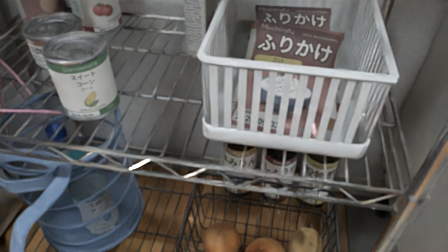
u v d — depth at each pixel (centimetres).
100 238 66.3
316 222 84.8
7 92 74.7
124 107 85.1
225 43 47.6
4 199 77.8
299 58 41.7
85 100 40.8
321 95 40.1
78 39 41.4
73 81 38.8
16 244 44.3
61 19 51.6
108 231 69.3
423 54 63.1
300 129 38.9
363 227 83.9
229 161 70.8
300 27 46.2
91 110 41.9
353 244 80.7
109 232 66.9
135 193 72.5
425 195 34.1
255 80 33.6
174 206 87.8
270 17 48.2
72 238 70.9
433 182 32.8
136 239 81.3
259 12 49.3
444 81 53.9
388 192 35.8
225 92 35.2
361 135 40.2
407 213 36.0
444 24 56.4
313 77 40.7
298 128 39.0
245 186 39.4
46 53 39.1
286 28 44.6
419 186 33.7
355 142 40.2
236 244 65.9
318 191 66.2
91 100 41.0
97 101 41.5
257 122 37.2
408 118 66.3
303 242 65.4
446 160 30.7
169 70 75.3
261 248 61.6
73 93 40.0
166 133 88.7
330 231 76.0
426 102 59.3
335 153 38.2
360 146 36.9
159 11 66.5
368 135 37.3
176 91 78.9
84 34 42.1
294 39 43.3
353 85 32.1
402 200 35.9
